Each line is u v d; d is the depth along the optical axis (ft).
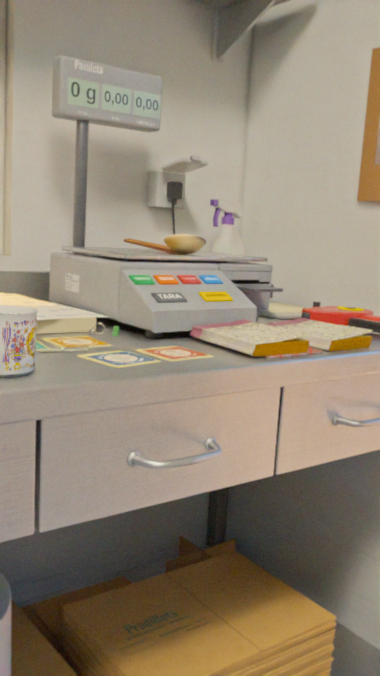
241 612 4.203
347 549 5.074
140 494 2.863
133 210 5.202
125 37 4.906
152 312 3.435
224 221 5.352
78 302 4.107
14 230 4.651
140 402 2.667
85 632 3.921
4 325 2.432
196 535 6.211
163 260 4.035
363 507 4.926
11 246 4.657
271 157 5.510
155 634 3.924
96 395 2.536
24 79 4.508
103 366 2.781
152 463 2.735
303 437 3.444
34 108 4.586
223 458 3.124
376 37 4.597
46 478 2.571
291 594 4.447
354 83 4.775
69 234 4.909
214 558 4.877
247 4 5.075
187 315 3.559
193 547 5.445
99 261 3.868
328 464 5.186
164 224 5.400
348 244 4.905
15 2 4.382
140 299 3.520
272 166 5.506
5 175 4.666
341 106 4.883
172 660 3.695
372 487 4.848
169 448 2.916
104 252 3.876
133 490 2.836
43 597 5.063
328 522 5.219
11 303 3.989
